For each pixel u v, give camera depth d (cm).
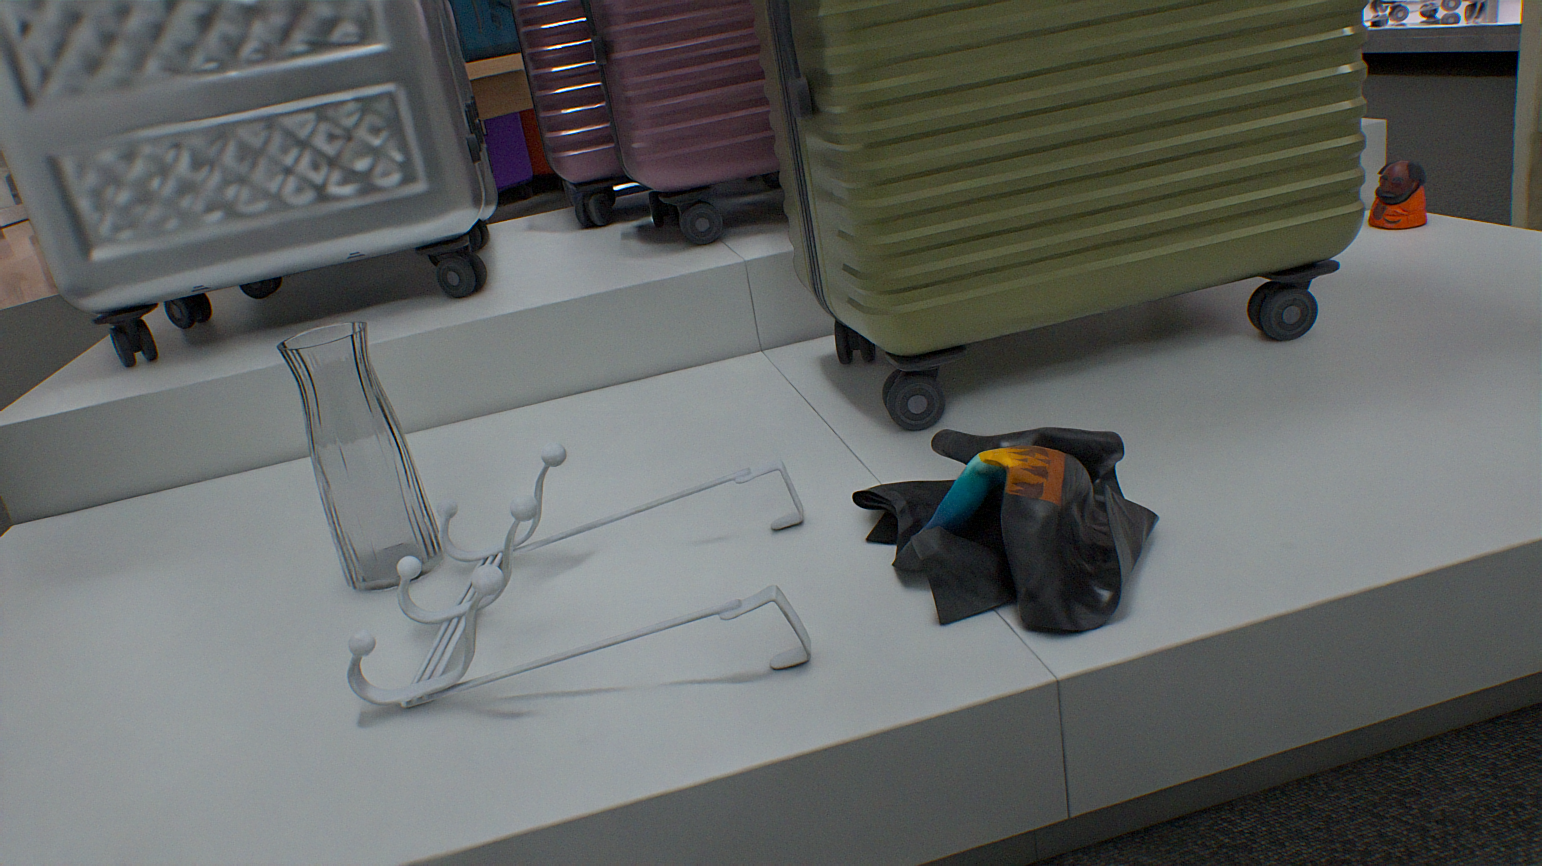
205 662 80.6
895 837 62.0
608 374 126.8
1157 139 91.2
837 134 88.2
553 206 414.1
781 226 141.0
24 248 667.3
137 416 117.6
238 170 123.3
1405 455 77.6
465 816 58.8
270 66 120.7
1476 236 122.0
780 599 65.4
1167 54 89.1
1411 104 302.1
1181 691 63.0
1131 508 70.6
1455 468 74.6
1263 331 104.6
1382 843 68.3
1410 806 70.7
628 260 137.8
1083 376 103.3
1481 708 76.3
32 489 117.7
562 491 99.6
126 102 118.7
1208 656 62.6
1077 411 95.7
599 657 71.7
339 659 77.5
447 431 122.0
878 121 86.4
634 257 139.0
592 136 160.8
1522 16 161.4
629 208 178.7
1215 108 90.8
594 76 158.6
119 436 117.8
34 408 119.6
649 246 144.2
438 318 125.8
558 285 131.1
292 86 121.6
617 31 127.3
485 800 59.8
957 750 61.0
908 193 88.7
